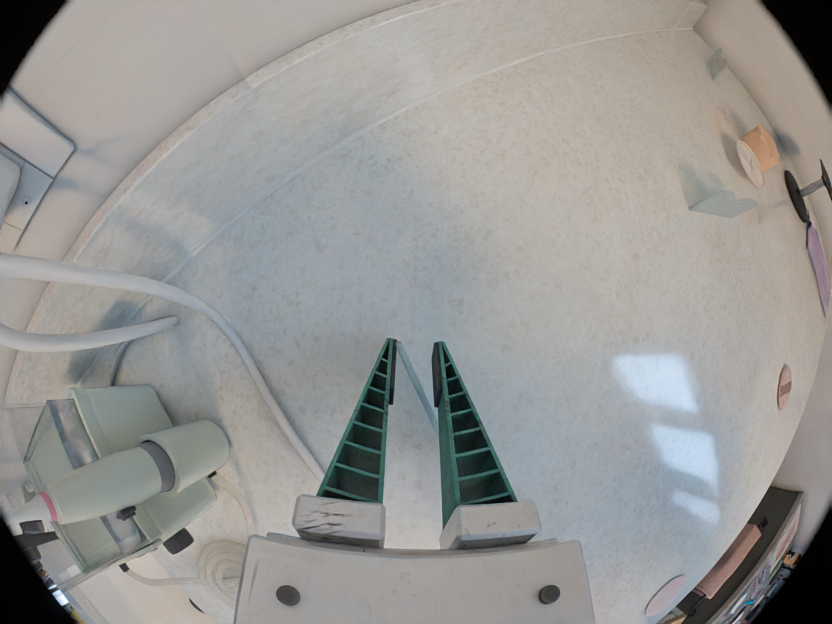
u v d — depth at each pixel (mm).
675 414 190
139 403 154
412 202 205
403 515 180
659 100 230
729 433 188
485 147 212
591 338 196
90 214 110
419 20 138
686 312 201
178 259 190
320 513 81
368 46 140
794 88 133
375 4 123
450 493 101
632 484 183
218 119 124
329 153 208
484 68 216
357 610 57
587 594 58
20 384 103
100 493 69
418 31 147
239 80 122
